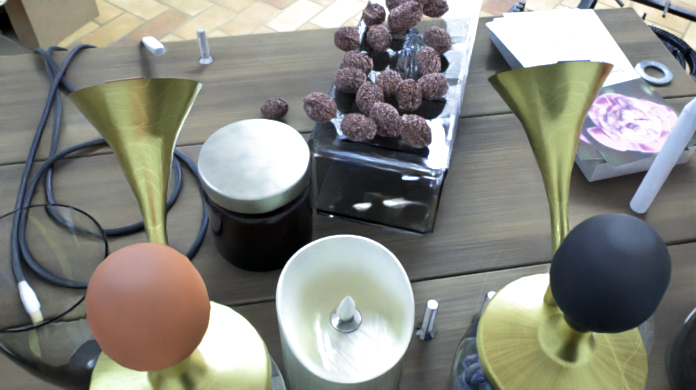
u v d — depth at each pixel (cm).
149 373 24.6
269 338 40.9
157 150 23.9
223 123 54.3
